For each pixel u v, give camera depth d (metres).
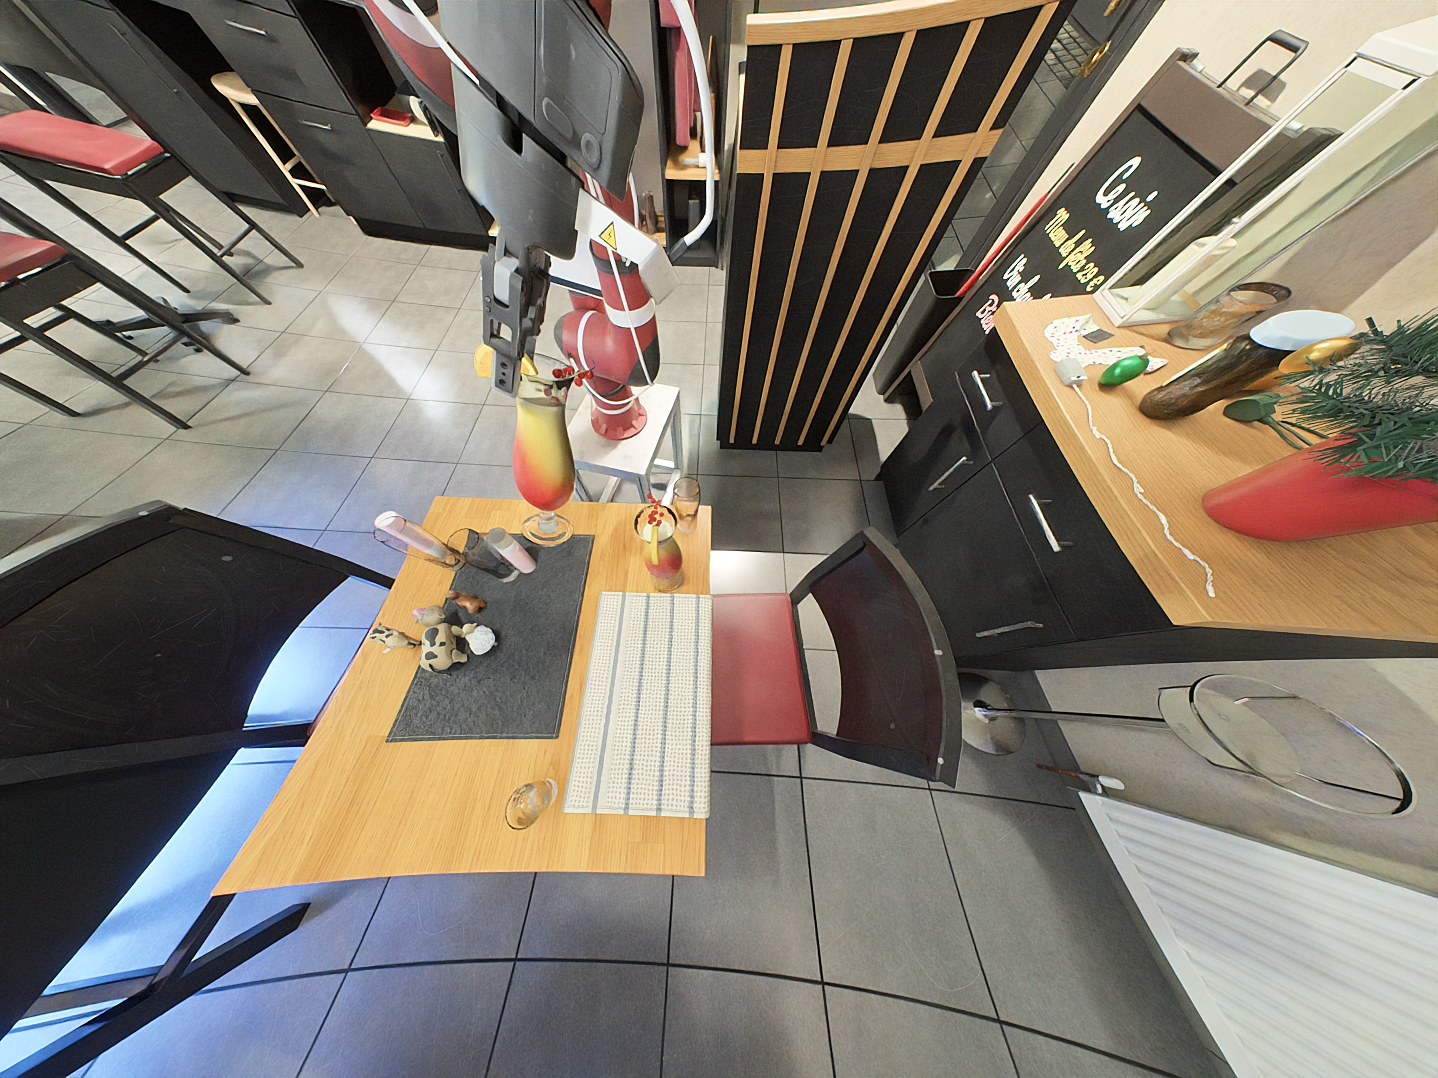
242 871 0.517
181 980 0.875
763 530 1.621
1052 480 0.870
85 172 1.951
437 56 0.371
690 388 2.069
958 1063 0.943
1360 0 0.910
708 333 2.306
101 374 1.685
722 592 1.481
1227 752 0.698
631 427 1.140
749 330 1.248
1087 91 1.342
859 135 0.871
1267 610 0.625
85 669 0.656
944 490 1.223
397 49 0.383
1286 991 0.810
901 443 1.503
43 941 0.727
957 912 1.044
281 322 2.267
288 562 0.820
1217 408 0.824
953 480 1.184
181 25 2.421
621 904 1.041
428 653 0.563
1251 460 0.760
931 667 0.549
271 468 1.773
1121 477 0.749
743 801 1.147
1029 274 1.316
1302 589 0.641
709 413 1.974
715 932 1.016
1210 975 0.885
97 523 0.646
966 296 1.549
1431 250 0.771
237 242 2.249
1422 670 0.730
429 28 0.314
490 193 0.234
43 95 2.899
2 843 0.677
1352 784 0.781
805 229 1.000
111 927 1.082
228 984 1.020
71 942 0.749
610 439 1.128
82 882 0.742
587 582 0.702
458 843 0.517
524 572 0.701
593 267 0.739
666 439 1.885
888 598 0.654
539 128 0.217
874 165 0.909
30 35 1.937
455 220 2.553
